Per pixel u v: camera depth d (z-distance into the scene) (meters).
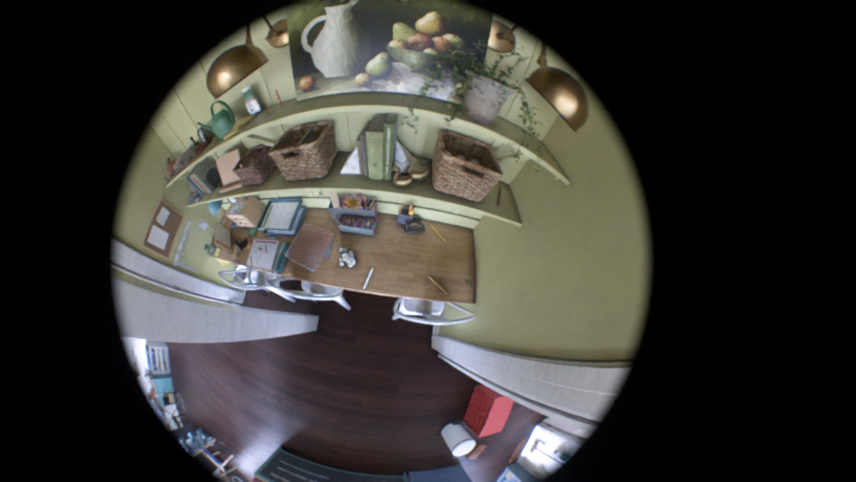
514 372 0.383
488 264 0.821
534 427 0.810
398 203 0.985
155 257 0.346
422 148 0.578
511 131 0.269
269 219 0.975
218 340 0.373
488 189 0.464
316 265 0.964
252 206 0.946
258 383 1.252
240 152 0.559
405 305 1.196
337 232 1.037
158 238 0.363
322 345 1.486
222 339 0.397
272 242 1.016
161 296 0.139
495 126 0.260
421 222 1.065
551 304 0.331
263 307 1.582
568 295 0.261
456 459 0.866
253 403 1.123
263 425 1.003
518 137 0.260
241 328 0.529
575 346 0.176
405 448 1.032
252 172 0.503
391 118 0.368
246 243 1.010
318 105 0.272
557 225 0.327
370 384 1.362
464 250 1.006
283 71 0.213
